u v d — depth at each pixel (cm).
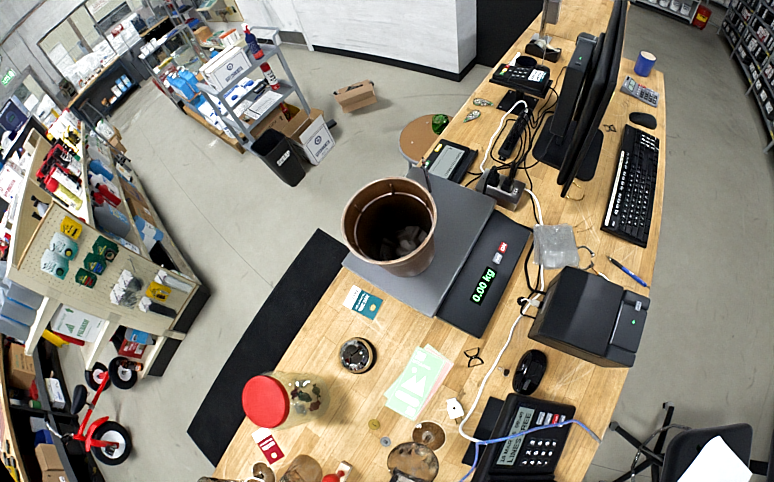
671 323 133.2
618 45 43.3
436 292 53.7
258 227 178.9
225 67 131.7
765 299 129.1
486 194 73.3
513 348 55.1
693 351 121.3
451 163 80.7
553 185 78.1
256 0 280.5
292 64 304.3
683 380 112.9
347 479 38.1
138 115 295.3
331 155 214.1
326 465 39.5
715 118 232.3
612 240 67.9
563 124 59.3
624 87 99.9
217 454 88.2
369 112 240.5
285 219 182.4
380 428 45.5
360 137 223.6
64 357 87.3
